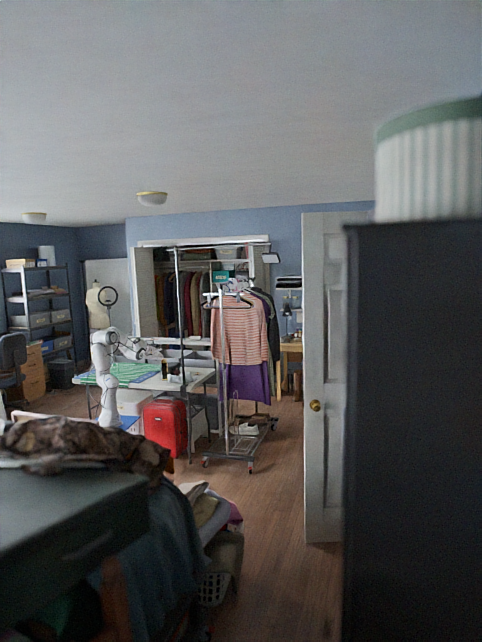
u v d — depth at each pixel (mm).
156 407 3687
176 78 1468
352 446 826
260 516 2918
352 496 835
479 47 1272
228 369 4031
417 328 747
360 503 832
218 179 3428
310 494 2550
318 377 2432
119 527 1120
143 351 3439
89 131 2023
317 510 2568
